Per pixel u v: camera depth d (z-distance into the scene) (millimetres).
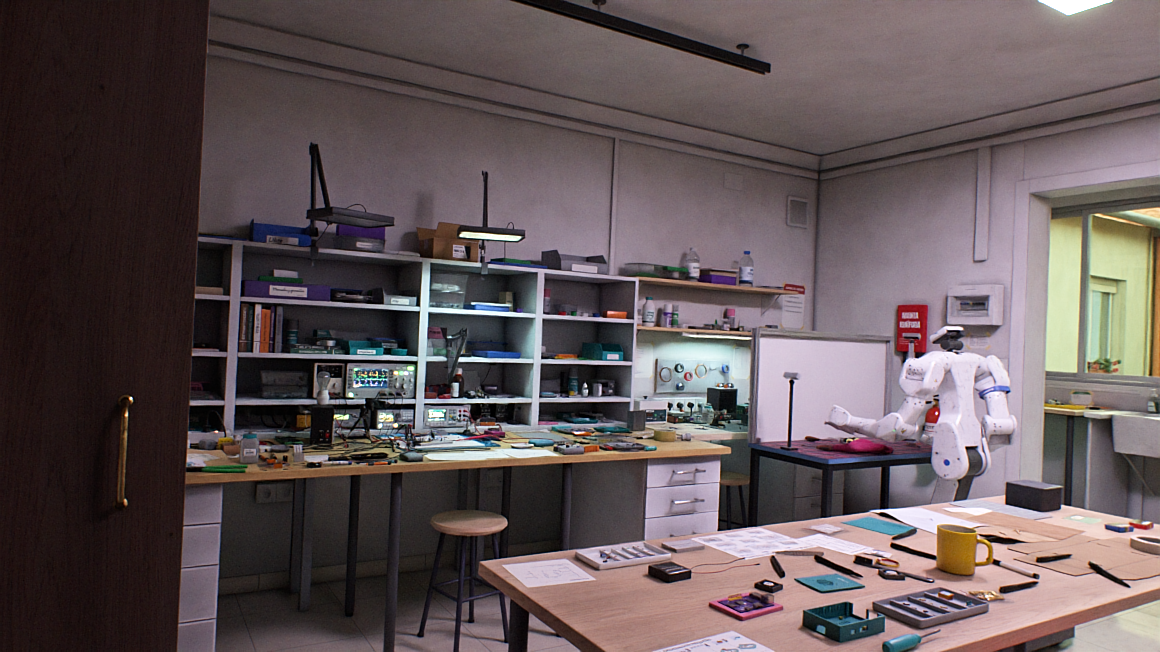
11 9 1068
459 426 3469
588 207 4241
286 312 3398
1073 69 3367
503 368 3944
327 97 3504
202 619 2313
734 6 2884
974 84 3610
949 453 3299
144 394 1158
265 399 3067
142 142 1153
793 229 5073
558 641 2953
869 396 4264
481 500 3559
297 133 3438
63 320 1104
